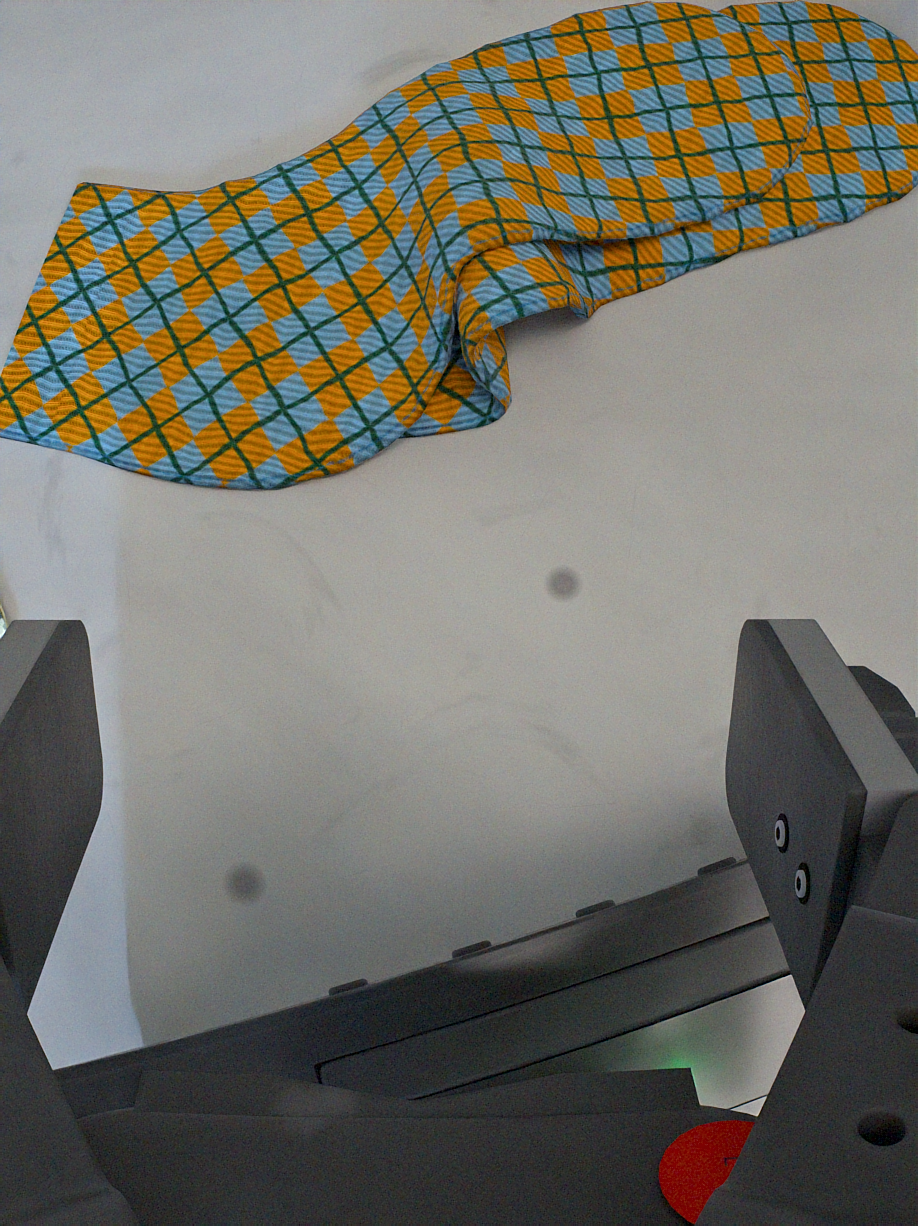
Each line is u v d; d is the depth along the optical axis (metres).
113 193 0.334
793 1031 0.200
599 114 0.330
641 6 0.339
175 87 0.346
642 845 0.293
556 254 0.315
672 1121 0.066
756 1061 0.199
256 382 0.315
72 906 0.295
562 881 0.292
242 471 0.312
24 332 0.326
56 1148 0.055
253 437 0.312
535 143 0.316
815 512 0.309
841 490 0.310
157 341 0.323
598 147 0.324
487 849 0.294
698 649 0.303
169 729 0.304
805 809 0.110
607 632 0.305
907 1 0.345
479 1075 0.201
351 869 0.294
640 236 0.314
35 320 0.326
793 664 0.119
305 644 0.307
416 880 0.293
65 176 0.341
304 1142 0.065
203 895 0.294
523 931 0.289
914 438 0.313
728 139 0.326
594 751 0.298
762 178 0.323
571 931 0.206
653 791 0.296
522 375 0.320
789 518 0.309
